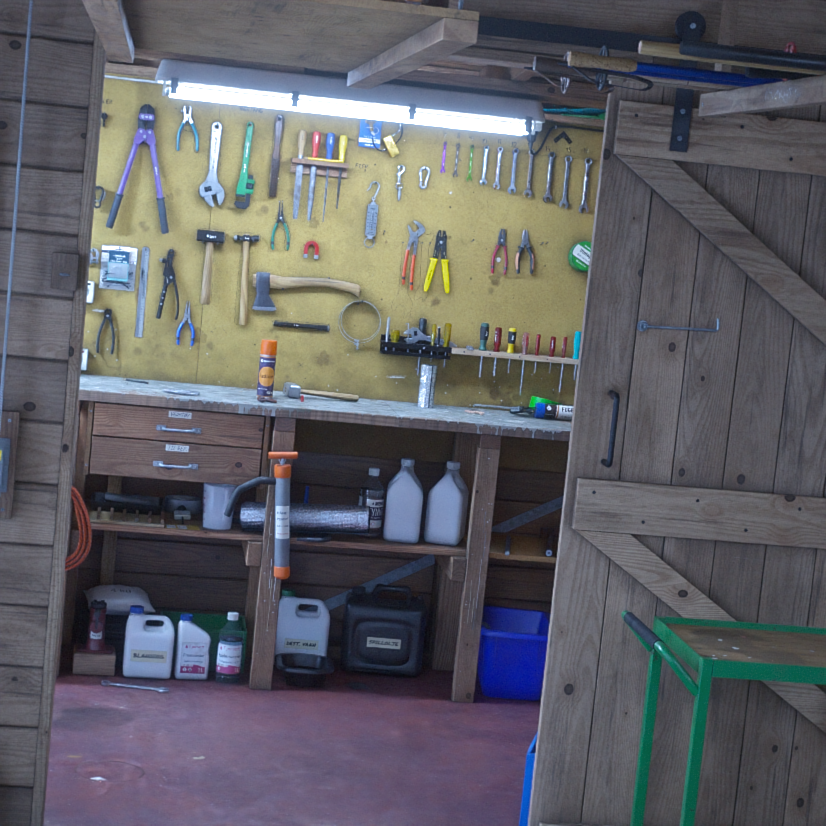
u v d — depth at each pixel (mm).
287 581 7104
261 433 6431
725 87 3676
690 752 4001
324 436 6944
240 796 5370
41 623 4344
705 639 4235
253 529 6547
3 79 4186
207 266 6776
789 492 4504
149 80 6700
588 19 4340
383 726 6229
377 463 7094
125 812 5140
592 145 6943
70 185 4232
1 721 4358
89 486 6963
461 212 6910
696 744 3993
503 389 7010
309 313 6882
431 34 2558
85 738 5770
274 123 6783
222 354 6858
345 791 5510
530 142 6838
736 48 3063
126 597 6665
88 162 4227
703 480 4473
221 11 2693
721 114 3739
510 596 7225
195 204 6781
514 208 6934
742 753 4569
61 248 4248
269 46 3262
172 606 7059
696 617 4492
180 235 6787
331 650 7058
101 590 6698
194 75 6131
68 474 4305
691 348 4430
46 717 4366
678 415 4453
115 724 5948
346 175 6825
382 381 6947
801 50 4414
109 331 6795
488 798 5581
